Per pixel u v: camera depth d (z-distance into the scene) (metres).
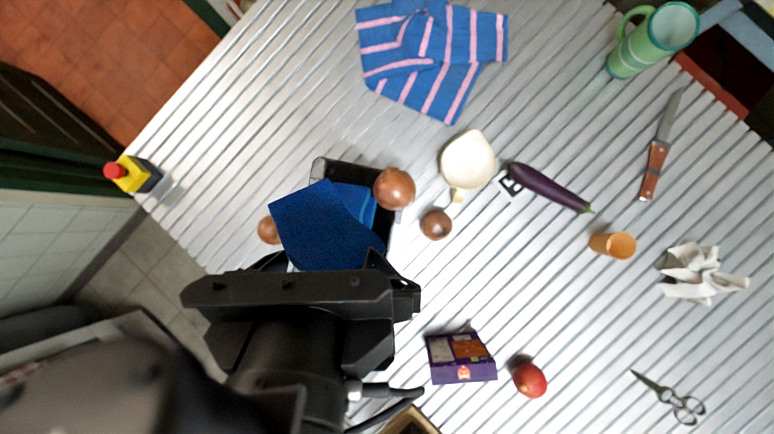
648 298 0.557
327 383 0.110
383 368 0.169
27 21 1.425
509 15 0.567
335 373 0.121
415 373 0.598
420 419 0.575
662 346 0.556
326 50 0.594
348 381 0.128
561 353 0.570
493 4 0.569
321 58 0.595
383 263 0.184
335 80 0.594
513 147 0.571
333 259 0.196
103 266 1.415
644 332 0.564
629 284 0.568
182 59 1.371
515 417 0.578
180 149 0.620
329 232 0.209
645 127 0.562
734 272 0.547
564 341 0.569
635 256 0.557
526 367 0.531
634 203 0.556
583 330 0.570
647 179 0.546
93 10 1.399
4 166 0.853
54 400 0.050
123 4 1.388
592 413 0.567
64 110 1.310
